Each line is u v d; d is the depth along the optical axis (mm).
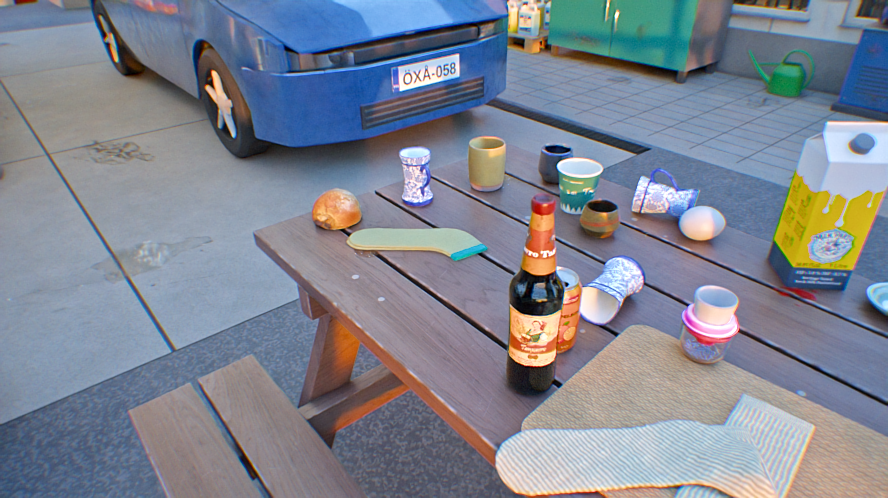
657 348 839
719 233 1120
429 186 1258
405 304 949
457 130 3723
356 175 3159
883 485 642
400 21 3003
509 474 669
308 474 1020
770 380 786
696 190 1126
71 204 2930
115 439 1648
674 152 3333
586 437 699
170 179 3166
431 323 905
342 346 1210
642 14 4483
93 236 2645
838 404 748
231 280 2316
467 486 1490
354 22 2891
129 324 2090
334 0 2963
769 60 4410
